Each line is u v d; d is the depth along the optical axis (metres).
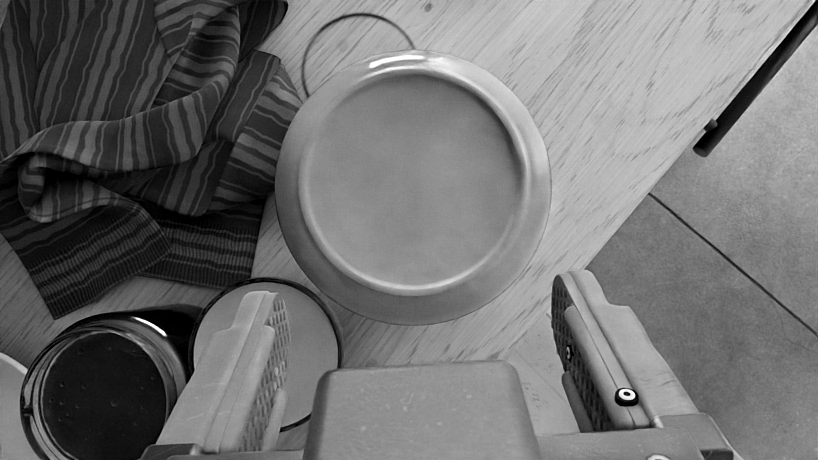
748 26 0.351
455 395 0.087
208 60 0.349
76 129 0.337
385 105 0.261
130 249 0.349
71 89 0.353
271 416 0.166
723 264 1.072
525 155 0.257
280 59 0.346
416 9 0.357
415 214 0.258
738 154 1.082
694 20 0.352
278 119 0.331
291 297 0.269
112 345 0.268
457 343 0.346
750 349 1.063
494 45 0.354
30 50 0.360
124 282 0.353
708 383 1.062
